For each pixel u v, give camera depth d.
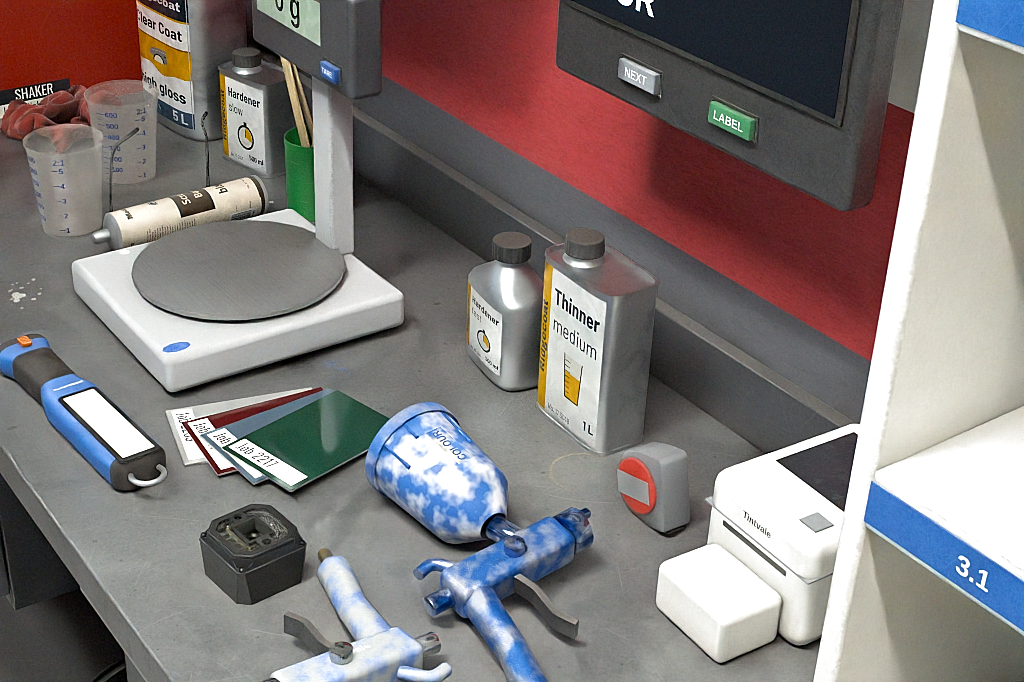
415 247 1.885
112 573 1.320
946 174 0.909
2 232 1.879
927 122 0.889
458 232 1.894
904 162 1.310
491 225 1.827
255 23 1.687
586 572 1.348
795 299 1.467
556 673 1.233
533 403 1.585
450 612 1.294
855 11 1.126
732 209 1.508
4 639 2.350
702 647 1.256
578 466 1.489
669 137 1.559
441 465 1.343
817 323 1.450
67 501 1.407
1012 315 1.020
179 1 2.046
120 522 1.383
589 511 1.333
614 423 1.493
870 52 1.134
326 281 1.667
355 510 1.413
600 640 1.270
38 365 1.545
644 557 1.369
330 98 1.646
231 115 2.049
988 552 0.937
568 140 1.703
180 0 2.045
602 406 1.480
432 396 1.589
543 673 1.233
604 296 1.423
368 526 1.393
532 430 1.541
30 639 2.353
